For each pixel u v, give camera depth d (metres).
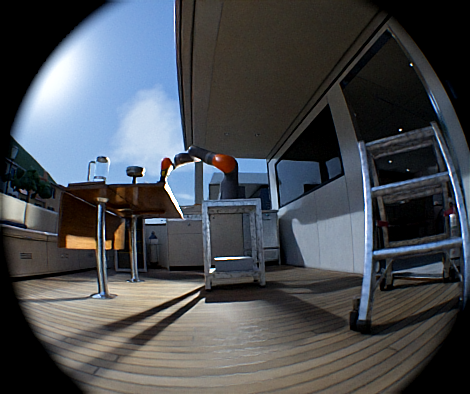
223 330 0.810
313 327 0.752
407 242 0.937
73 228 1.191
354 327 0.620
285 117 3.001
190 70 2.011
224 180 1.968
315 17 1.248
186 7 1.172
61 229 1.029
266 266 3.447
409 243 0.928
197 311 1.094
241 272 1.735
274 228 3.594
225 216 3.482
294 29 1.425
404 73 1.523
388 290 1.018
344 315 0.816
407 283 1.033
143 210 1.917
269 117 3.000
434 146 0.702
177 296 1.456
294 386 0.376
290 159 4.221
